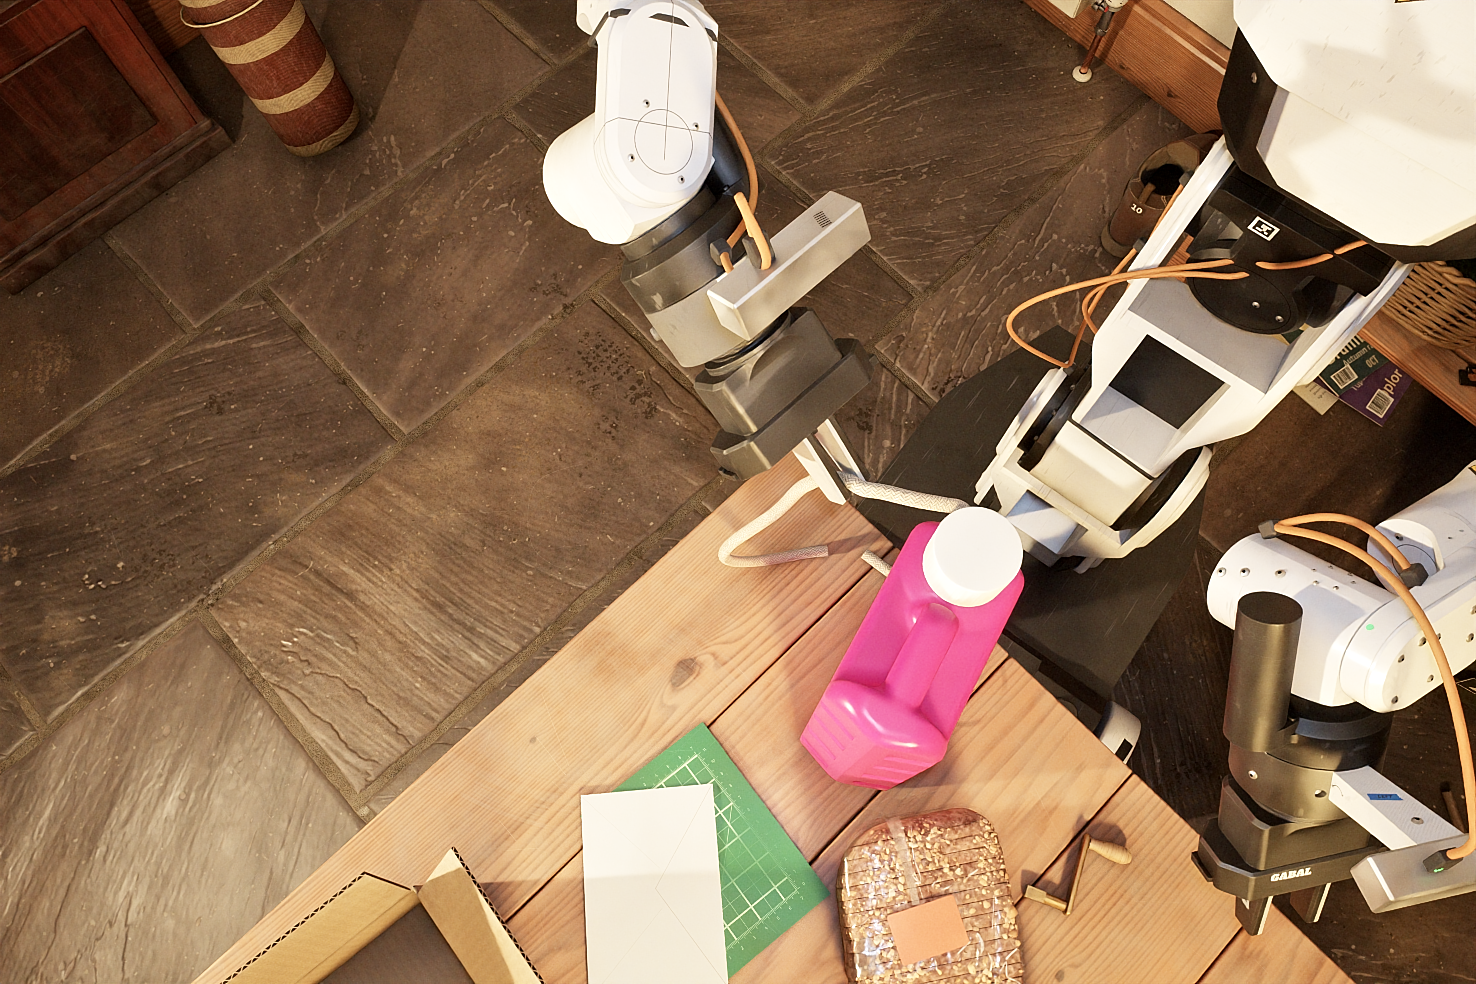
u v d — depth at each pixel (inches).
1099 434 42.43
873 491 28.04
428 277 77.30
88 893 63.31
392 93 82.66
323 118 77.03
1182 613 69.48
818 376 26.98
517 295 76.90
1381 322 66.17
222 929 62.71
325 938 30.97
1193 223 34.68
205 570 69.90
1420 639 23.57
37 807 64.91
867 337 76.01
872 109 82.60
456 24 84.95
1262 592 25.08
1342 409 74.39
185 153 78.40
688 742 37.32
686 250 24.46
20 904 63.09
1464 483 26.95
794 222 22.13
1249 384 36.12
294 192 79.62
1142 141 81.76
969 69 83.91
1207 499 72.06
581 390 74.44
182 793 65.23
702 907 35.46
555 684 38.08
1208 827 29.49
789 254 21.51
